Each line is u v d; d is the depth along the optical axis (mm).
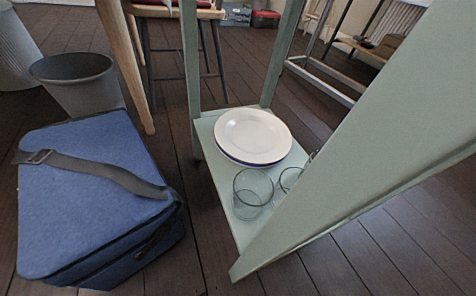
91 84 611
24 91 896
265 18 2285
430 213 718
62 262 250
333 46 2238
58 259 249
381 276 538
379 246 601
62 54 679
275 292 479
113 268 350
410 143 57
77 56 709
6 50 793
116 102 732
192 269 489
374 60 1864
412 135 56
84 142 387
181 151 766
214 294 459
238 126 529
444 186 831
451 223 699
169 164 712
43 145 372
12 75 848
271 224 166
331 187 90
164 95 1032
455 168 930
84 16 1776
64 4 1948
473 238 667
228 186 415
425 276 555
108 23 468
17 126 742
